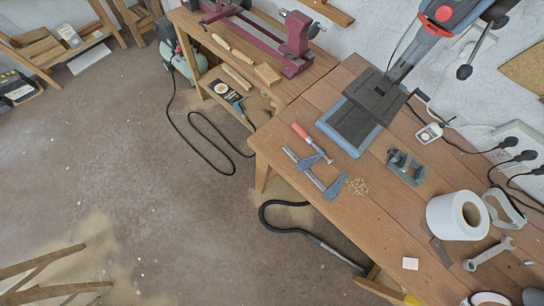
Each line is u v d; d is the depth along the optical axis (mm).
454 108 692
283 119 675
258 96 1439
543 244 576
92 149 1442
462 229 469
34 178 1303
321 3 740
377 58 803
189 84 1752
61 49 1487
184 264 1210
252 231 1329
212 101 1699
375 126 654
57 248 1144
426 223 576
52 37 1388
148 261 1192
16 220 1179
